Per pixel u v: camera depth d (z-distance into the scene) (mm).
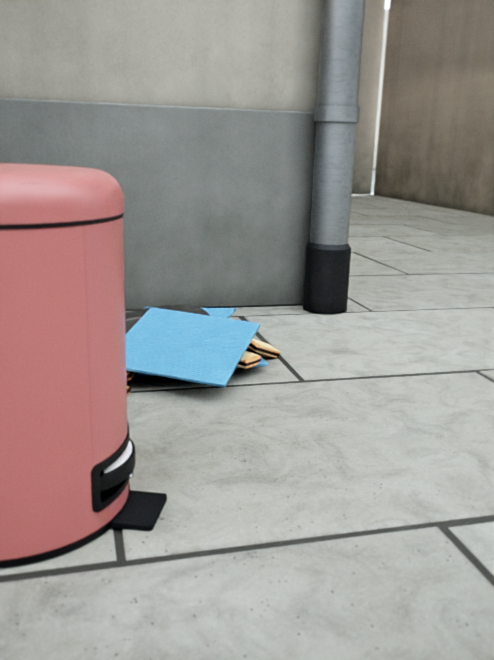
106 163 1317
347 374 1057
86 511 584
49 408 535
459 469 752
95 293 547
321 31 1329
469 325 1379
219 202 1395
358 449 794
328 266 1404
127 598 522
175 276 1414
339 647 478
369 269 1987
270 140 1386
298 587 541
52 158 1290
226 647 474
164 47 1300
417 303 1564
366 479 722
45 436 539
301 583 546
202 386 989
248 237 1431
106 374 577
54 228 503
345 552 590
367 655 471
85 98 1289
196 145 1351
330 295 1421
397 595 535
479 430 860
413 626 501
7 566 554
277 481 711
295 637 486
